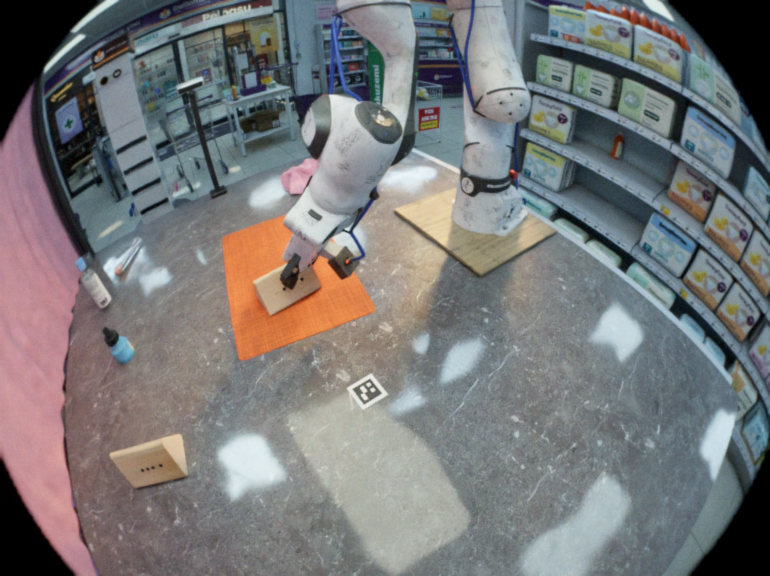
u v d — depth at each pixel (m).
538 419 0.440
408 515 0.359
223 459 0.409
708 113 0.744
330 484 0.392
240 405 0.476
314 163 1.020
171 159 4.226
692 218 1.025
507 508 0.352
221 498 0.366
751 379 0.742
